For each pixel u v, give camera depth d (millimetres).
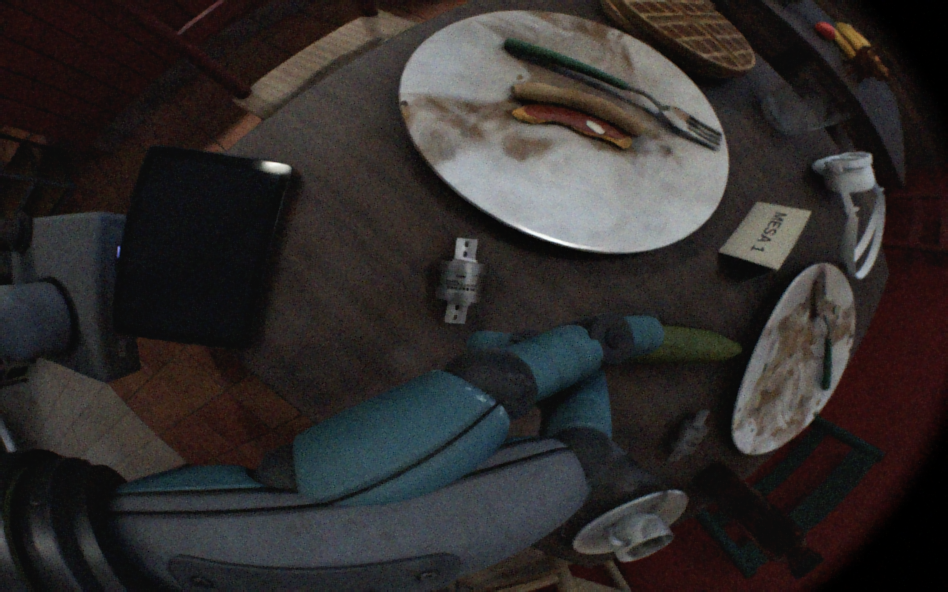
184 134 1075
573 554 211
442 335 225
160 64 880
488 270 218
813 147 138
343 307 234
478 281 196
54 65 552
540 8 190
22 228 343
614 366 205
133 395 1195
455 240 220
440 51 193
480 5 200
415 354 228
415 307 227
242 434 1105
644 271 198
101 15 492
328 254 234
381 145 224
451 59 195
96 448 1311
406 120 197
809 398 145
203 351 1103
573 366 54
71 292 338
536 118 193
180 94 1076
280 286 241
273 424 1078
